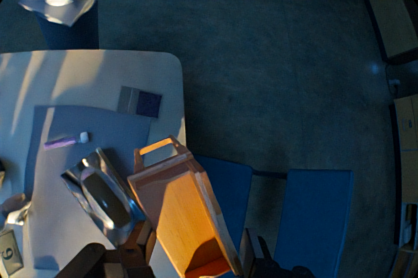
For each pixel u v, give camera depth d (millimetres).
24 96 338
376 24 2106
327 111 1638
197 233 155
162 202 143
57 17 362
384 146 1934
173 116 437
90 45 548
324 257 487
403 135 1867
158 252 399
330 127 1633
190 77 1260
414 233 1887
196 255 159
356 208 1682
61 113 360
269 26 1518
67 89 369
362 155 1766
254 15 1480
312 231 539
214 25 1353
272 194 1378
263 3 1528
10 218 267
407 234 1804
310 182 585
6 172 314
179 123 440
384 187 1883
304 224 565
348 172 502
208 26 1337
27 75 342
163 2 1245
